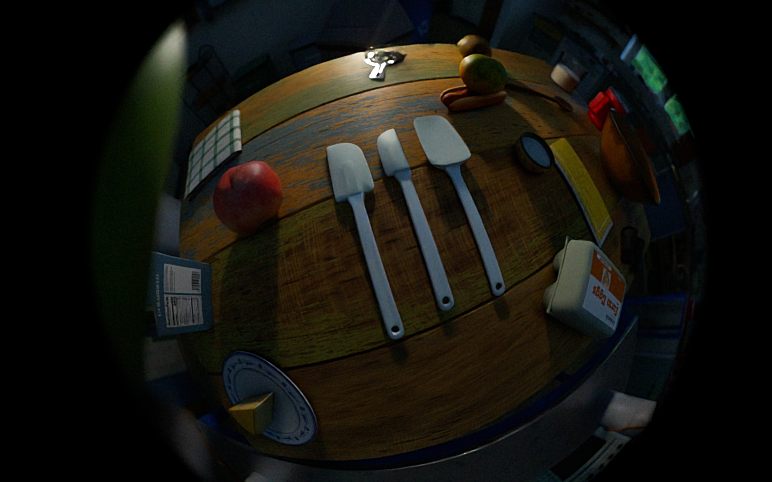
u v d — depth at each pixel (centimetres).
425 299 20.9
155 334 7.1
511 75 31.2
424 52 31.7
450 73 29.6
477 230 21.7
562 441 13.7
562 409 16.6
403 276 21.4
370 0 36.9
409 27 56.5
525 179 24.4
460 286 21.2
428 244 21.3
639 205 25.5
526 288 21.1
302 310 20.3
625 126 18.5
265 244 21.8
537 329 19.9
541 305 20.6
